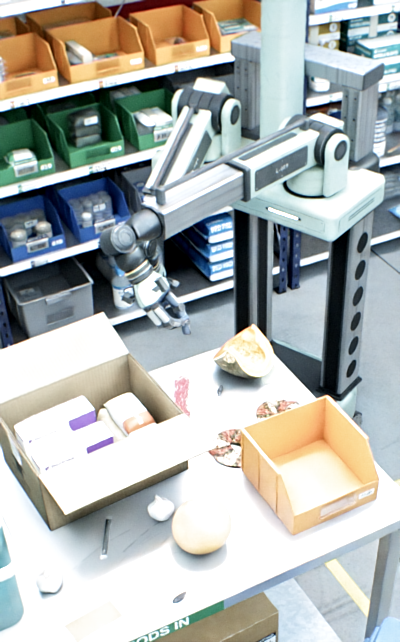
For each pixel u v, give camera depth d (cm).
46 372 190.4
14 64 294.0
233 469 194.4
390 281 403.2
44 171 303.4
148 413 189.2
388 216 416.9
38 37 287.2
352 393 308.6
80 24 296.9
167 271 380.8
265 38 225.5
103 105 317.4
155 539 180.3
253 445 182.0
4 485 189.9
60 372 191.1
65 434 187.3
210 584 172.6
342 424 190.3
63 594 170.1
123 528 182.1
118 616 166.8
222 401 209.9
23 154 308.0
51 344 194.0
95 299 365.8
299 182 232.2
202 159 241.7
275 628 223.5
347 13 322.5
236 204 244.0
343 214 231.8
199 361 220.2
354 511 186.5
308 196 234.4
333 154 224.2
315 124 225.1
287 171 220.5
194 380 215.1
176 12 311.7
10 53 290.9
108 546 178.7
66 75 290.0
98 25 300.4
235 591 171.5
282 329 376.3
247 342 213.9
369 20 350.1
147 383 193.2
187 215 201.7
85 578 173.0
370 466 185.9
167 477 191.7
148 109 325.8
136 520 183.7
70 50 294.6
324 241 399.8
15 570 146.4
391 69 350.2
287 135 221.3
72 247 327.1
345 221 234.2
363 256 274.5
